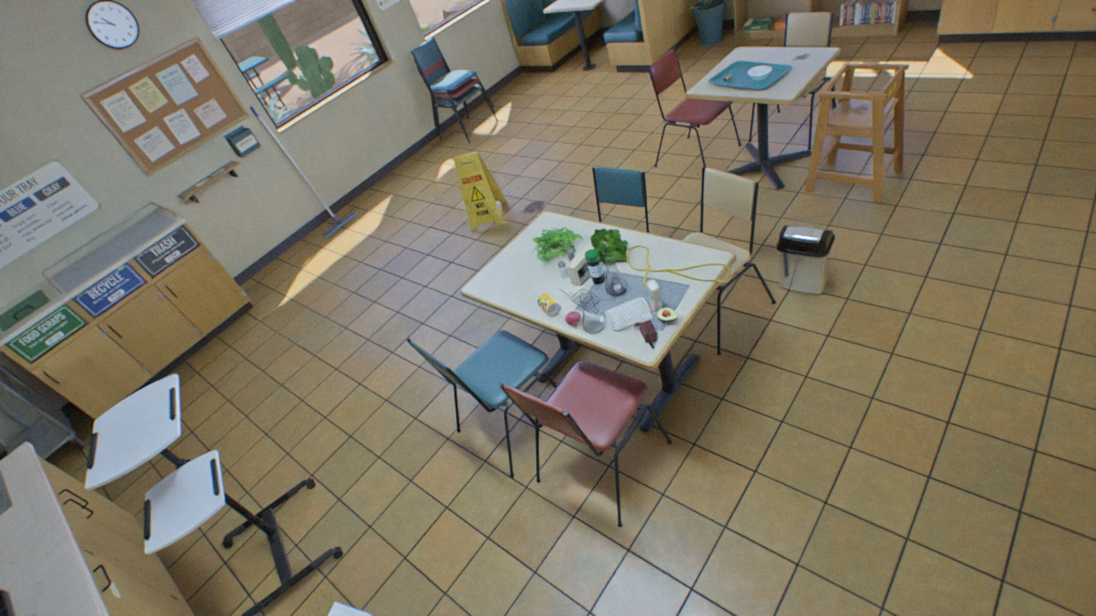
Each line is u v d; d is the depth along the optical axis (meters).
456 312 4.056
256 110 5.006
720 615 2.188
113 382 4.201
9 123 3.817
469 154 4.484
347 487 3.182
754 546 2.336
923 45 4.899
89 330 3.998
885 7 5.126
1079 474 2.173
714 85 3.823
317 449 3.466
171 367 4.560
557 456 2.932
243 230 5.201
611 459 2.828
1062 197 3.206
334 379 3.906
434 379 3.618
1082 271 2.819
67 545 2.218
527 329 3.708
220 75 4.696
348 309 4.486
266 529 2.953
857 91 4.661
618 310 2.470
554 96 6.430
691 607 2.238
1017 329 2.695
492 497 2.867
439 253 4.699
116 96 4.214
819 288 3.175
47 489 2.514
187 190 4.717
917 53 4.829
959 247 3.162
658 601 2.290
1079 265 2.852
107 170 4.306
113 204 4.393
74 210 4.216
